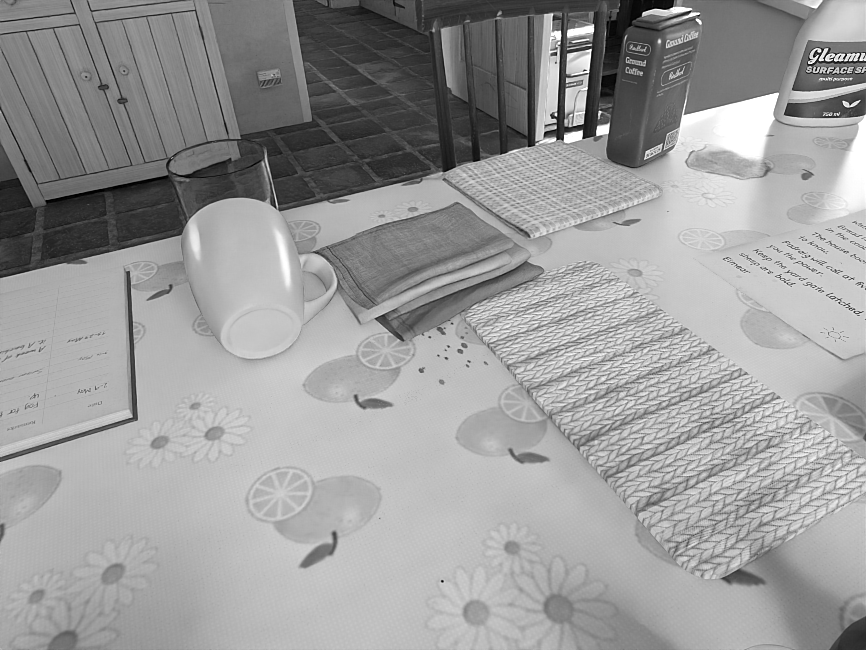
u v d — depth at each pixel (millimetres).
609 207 575
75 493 345
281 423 382
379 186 2438
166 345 450
